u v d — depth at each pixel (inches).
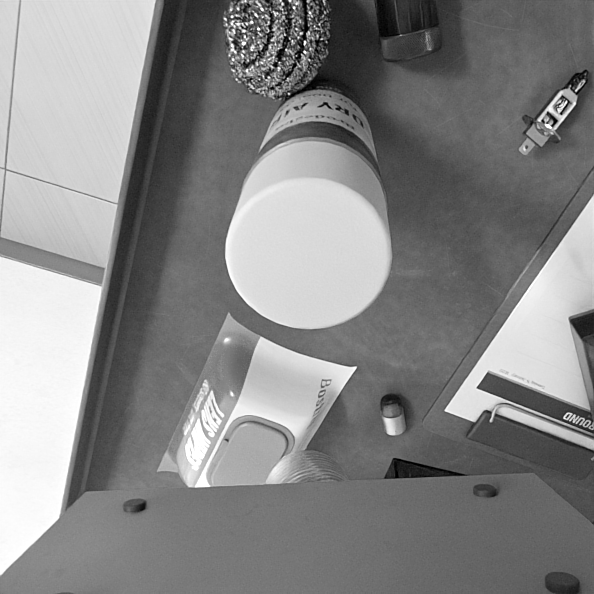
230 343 16.56
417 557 5.12
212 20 12.92
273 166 7.73
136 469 19.19
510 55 13.00
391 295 15.87
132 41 42.45
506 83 13.28
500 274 15.46
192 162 14.40
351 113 10.81
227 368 16.20
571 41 12.83
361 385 17.28
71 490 18.23
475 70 13.17
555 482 18.72
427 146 14.00
